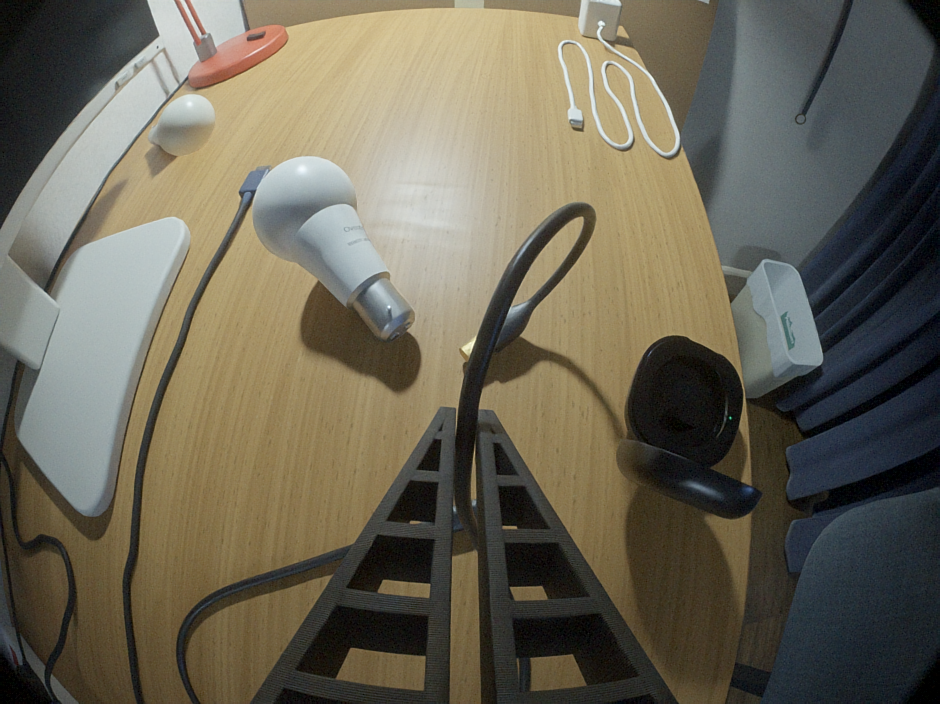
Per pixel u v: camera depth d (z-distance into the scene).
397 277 0.222
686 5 0.392
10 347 0.146
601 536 0.167
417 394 0.195
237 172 0.268
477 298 0.216
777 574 0.749
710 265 0.227
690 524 0.167
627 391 0.195
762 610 0.712
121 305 0.204
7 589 0.104
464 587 0.159
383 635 0.051
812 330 0.746
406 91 0.303
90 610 0.130
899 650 0.080
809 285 0.898
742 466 0.177
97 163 0.290
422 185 0.251
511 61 0.328
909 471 0.479
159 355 0.204
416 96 0.299
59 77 0.106
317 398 0.194
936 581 0.080
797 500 0.827
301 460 0.182
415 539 0.063
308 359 0.203
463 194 0.248
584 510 0.173
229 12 0.415
